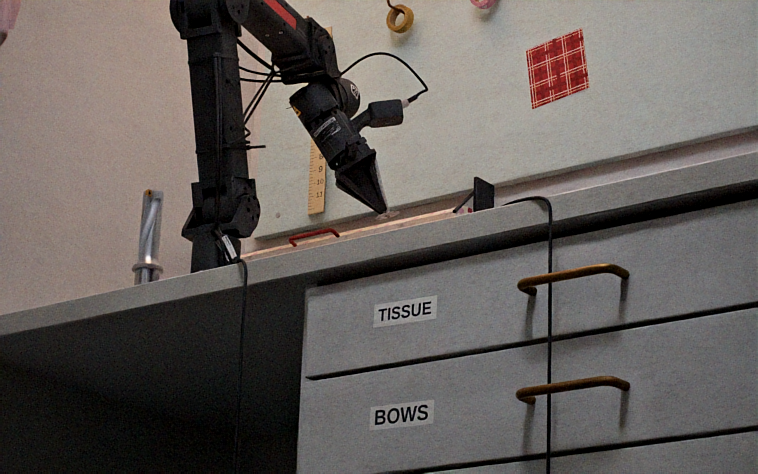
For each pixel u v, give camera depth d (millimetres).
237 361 2484
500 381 1920
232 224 2308
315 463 2042
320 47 2577
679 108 2594
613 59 2689
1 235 2639
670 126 2595
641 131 2623
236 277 2177
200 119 2359
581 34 2737
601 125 2669
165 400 2707
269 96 3104
